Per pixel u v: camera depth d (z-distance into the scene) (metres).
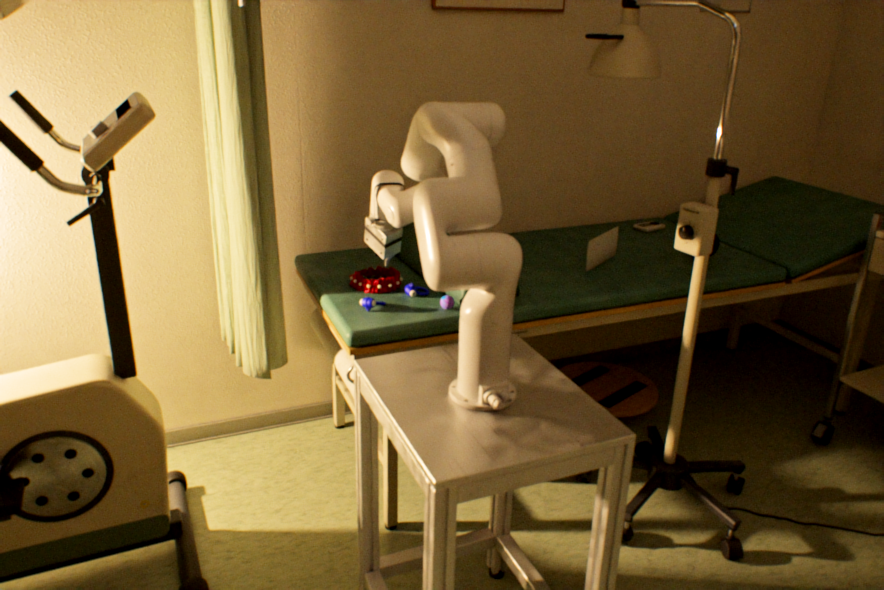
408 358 1.489
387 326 1.734
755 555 1.907
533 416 1.287
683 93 2.623
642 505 1.935
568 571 1.839
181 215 2.095
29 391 1.556
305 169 2.187
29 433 1.561
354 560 1.860
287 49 2.051
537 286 2.001
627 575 1.830
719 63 2.639
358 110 2.188
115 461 1.663
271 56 2.041
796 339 2.725
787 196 2.659
